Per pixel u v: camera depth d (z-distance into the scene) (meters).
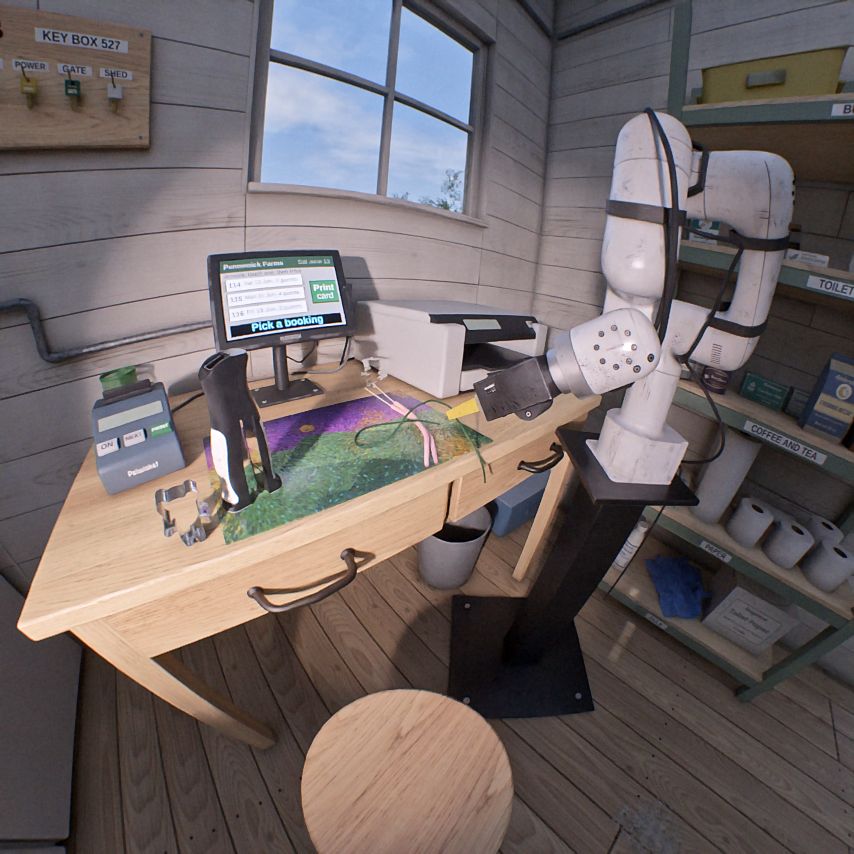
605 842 0.314
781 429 0.443
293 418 0.515
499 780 0.257
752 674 0.500
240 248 0.563
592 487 0.408
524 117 0.837
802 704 0.436
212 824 0.313
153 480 0.327
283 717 0.580
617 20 0.521
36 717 0.278
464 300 1.066
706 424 0.857
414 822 0.212
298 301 0.522
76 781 0.278
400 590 1.036
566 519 0.597
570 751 0.518
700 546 0.644
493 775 0.264
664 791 0.377
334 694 0.668
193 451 0.400
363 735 0.312
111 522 0.248
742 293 0.226
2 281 0.262
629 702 0.611
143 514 0.272
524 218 1.078
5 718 0.219
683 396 0.634
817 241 0.422
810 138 0.271
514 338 0.701
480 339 0.627
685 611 0.747
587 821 0.360
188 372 0.601
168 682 0.262
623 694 0.638
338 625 0.881
